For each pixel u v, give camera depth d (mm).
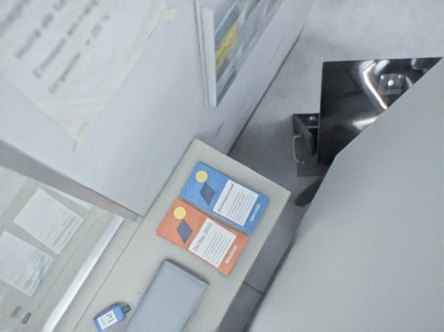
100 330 952
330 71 1427
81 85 440
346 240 617
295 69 2131
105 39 436
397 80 1446
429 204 398
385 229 479
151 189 959
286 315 728
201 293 989
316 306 578
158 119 739
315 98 2095
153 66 593
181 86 761
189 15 617
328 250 692
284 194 1049
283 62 2079
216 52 802
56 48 369
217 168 1064
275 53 1654
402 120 692
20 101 364
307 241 933
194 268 1006
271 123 2062
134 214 997
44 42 350
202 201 1030
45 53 359
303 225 1131
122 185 747
